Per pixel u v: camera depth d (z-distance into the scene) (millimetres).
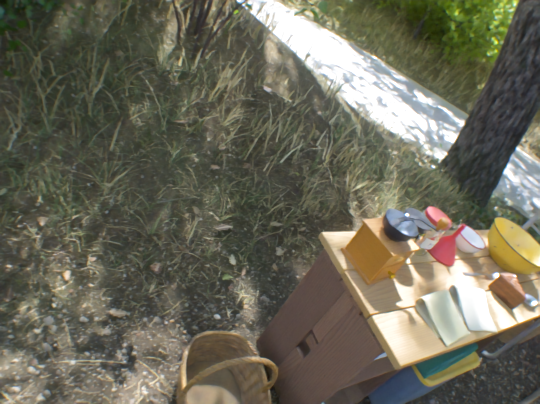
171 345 1180
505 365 1743
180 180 1490
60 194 1246
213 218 1528
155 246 1367
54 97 1278
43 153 1239
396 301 933
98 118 1354
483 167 2777
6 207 1149
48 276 1145
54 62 1287
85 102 1335
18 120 1209
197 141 1554
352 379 1016
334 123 2104
